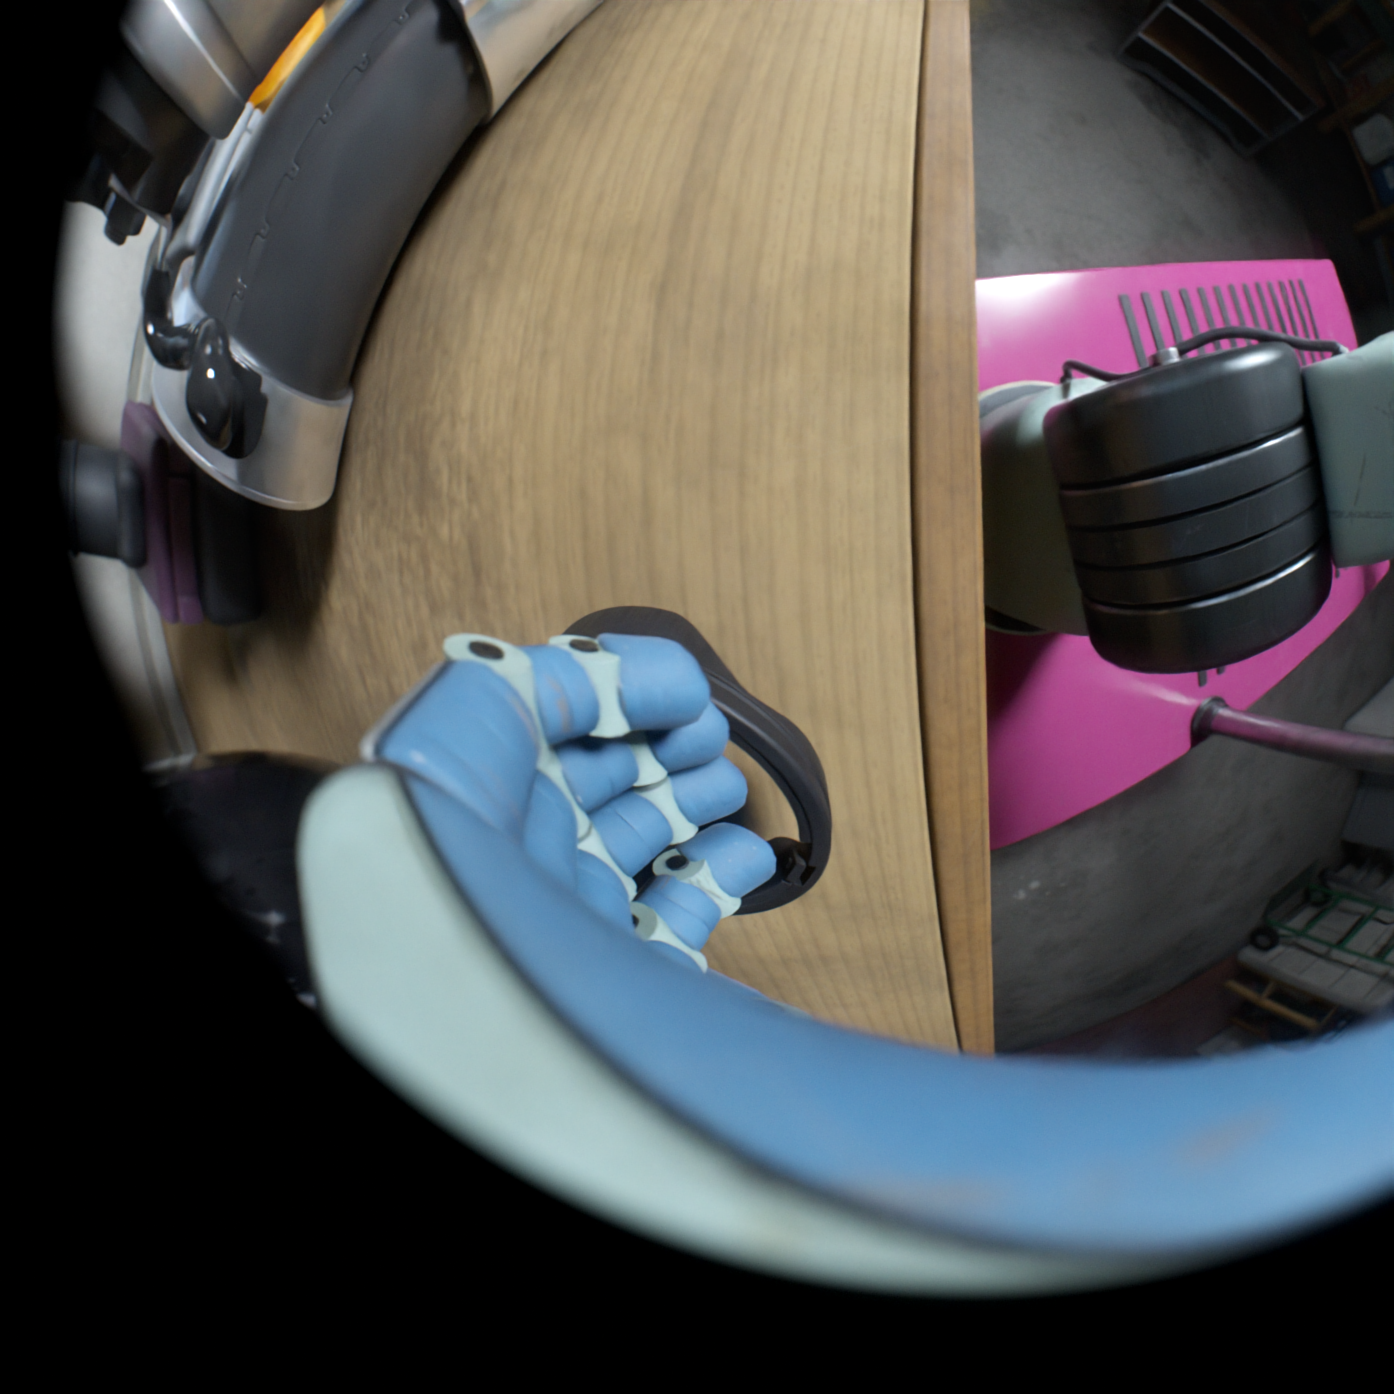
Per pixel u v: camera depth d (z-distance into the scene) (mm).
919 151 165
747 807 99
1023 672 396
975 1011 84
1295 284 641
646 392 120
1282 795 1202
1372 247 2055
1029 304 472
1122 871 946
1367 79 1939
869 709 122
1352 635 1458
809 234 146
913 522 141
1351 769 1377
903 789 118
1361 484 182
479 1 53
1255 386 190
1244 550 180
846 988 76
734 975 63
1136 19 1712
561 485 105
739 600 118
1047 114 1377
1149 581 195
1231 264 591
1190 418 190
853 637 126
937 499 143
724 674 89
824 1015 64
